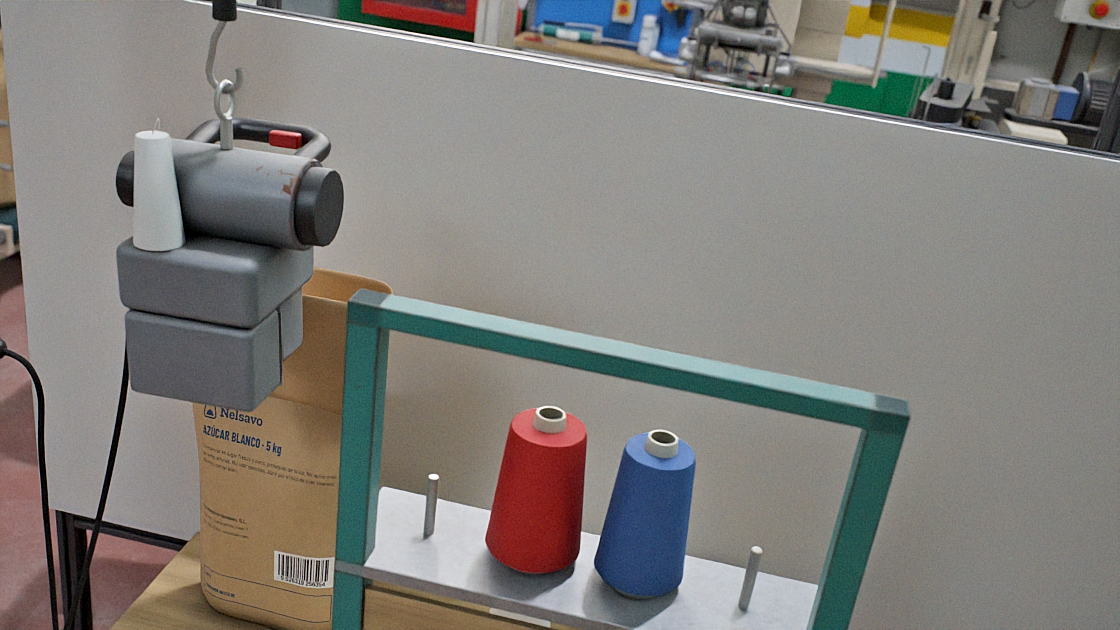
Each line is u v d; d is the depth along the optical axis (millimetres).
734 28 3323
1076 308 1389
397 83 1444
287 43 1451
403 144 1475
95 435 1769
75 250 1640
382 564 1031
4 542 2897
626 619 1006
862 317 1447
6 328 3948
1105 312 1384
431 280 1547
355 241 1545
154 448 1757
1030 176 1337
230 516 1422
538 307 1531
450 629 1042
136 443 1760
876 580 1598
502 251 1509
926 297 1420
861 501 900
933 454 1504
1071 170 1325
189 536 1822
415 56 1425
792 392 875
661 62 5357
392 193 1506
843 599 940
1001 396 1453
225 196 1032
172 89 1508
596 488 1628
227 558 1450
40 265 1662
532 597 1017
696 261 1461
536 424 1002
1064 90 3298
